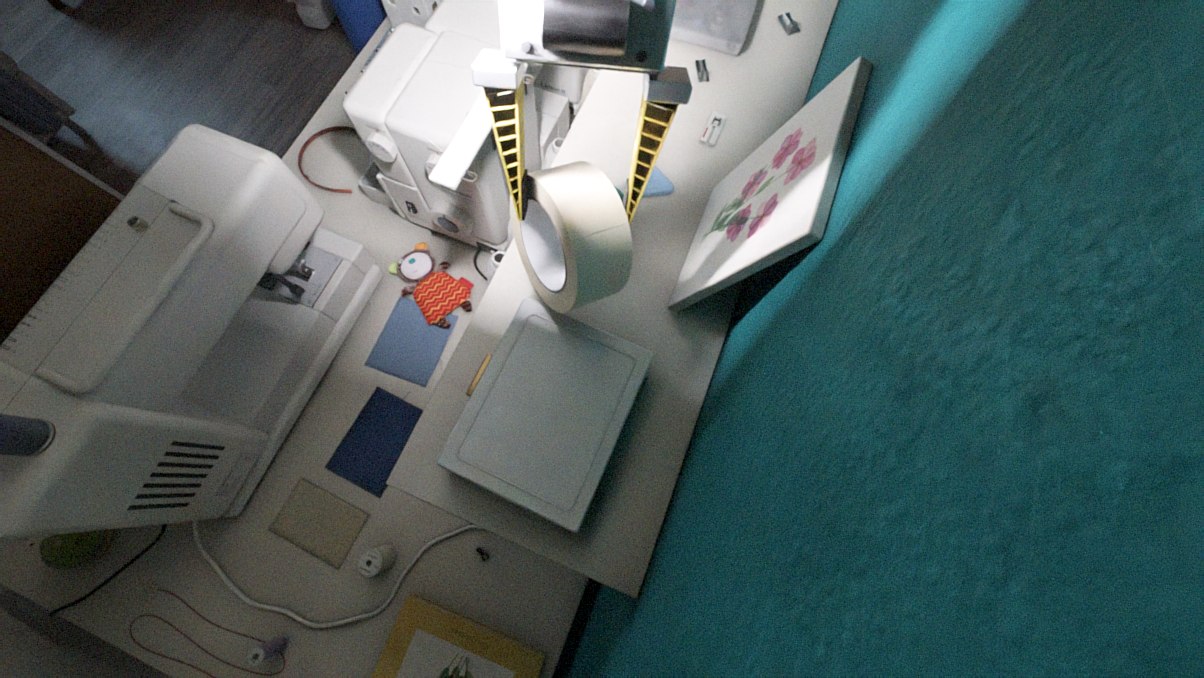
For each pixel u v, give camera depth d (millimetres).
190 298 479
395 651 605
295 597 642
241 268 523
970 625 100
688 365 469
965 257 150
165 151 515
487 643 608
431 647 607
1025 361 112
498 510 426
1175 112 100
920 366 151
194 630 629
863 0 471
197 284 481
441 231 796
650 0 245
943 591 109
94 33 2050
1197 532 70
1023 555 95
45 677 584
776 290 360
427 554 660
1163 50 109
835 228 283
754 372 331
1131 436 84
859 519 151
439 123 554
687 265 486
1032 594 90
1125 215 102
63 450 414
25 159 1335
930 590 113
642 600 389
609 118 564
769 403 276
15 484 402
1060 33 148
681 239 513
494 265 651
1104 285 100
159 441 495
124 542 662
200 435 544
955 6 238
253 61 2006
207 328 511
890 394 161
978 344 130
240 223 502
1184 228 89
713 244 443
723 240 424
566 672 654
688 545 323
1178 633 68
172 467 523
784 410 249
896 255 195
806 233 298
